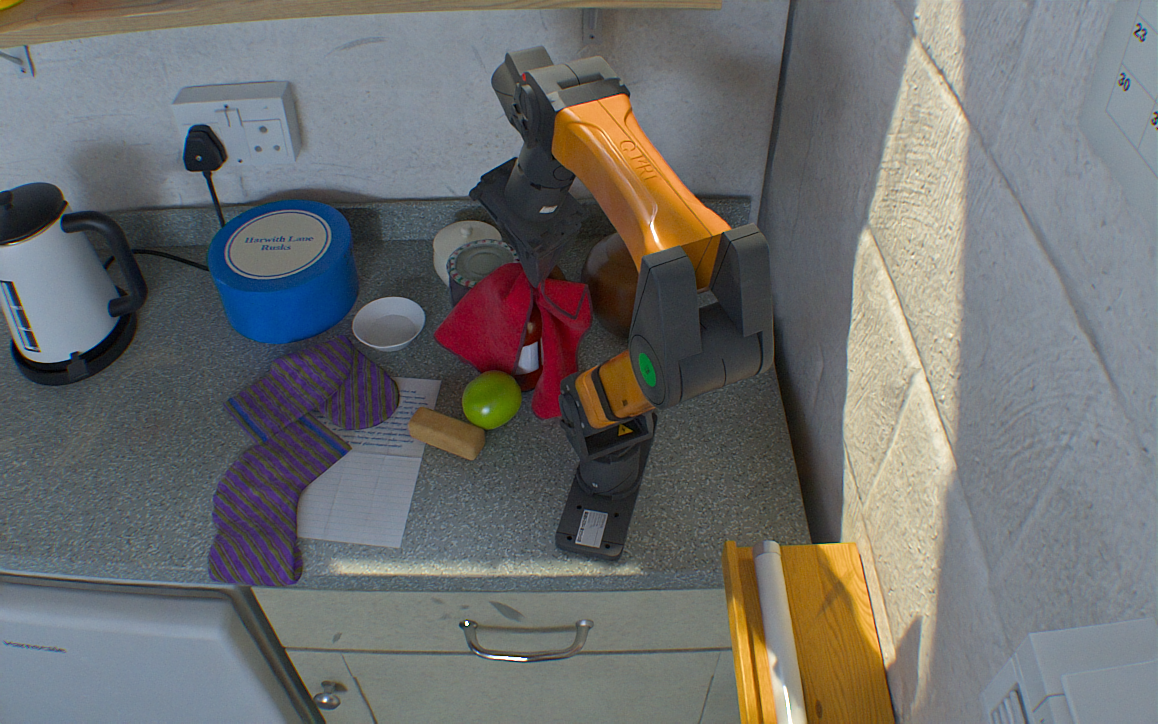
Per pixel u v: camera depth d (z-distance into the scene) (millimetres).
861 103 846
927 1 673
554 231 910
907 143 736
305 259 1141
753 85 1173
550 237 912
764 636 801
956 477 652
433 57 1136
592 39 1116
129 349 1154
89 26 866
